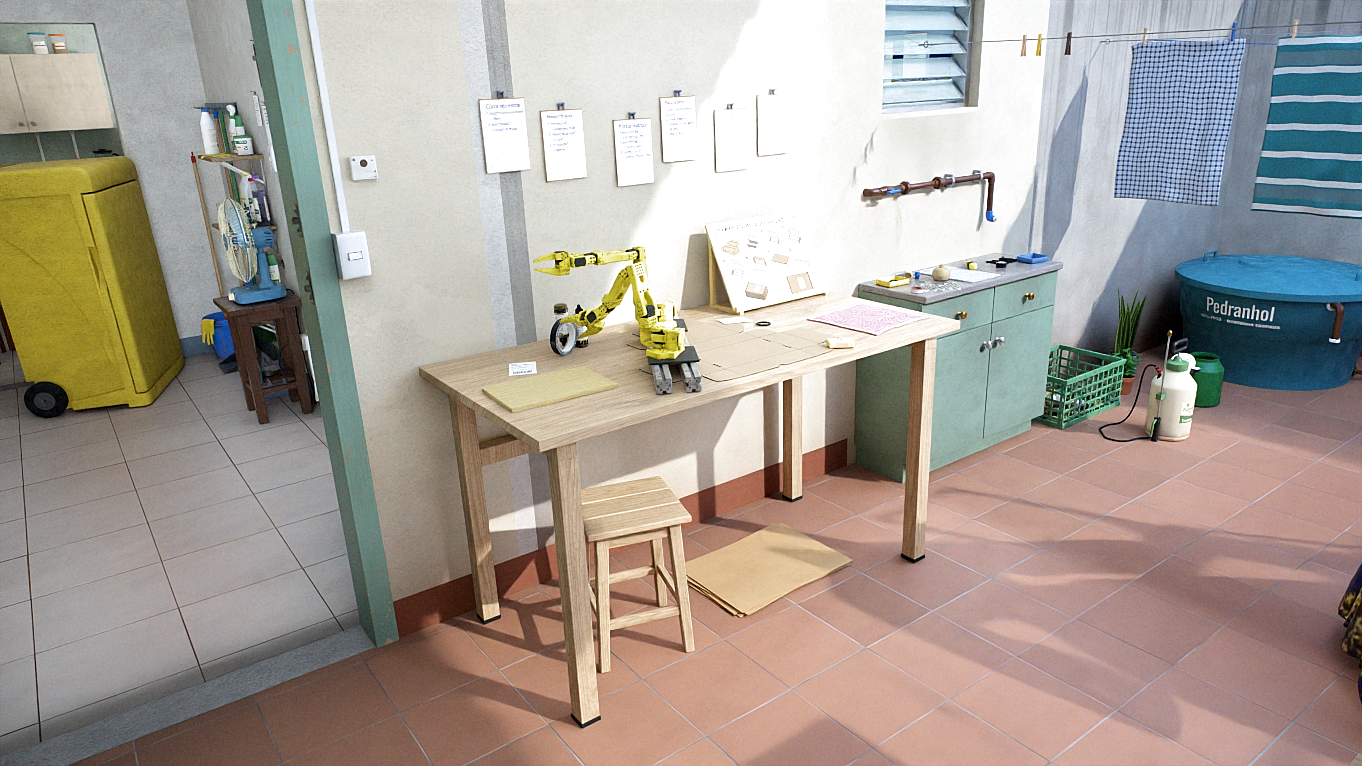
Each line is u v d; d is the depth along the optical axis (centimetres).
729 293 300.8
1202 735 224.4
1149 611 275.7
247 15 428.3
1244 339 453.0
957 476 372.1
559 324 259.1
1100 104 433.7
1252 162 519.4
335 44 225.9
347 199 236.7
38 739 239.6
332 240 236.8
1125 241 479.1
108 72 527.1
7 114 716.2
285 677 260.9
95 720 246.1
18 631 289.2
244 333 446.6
